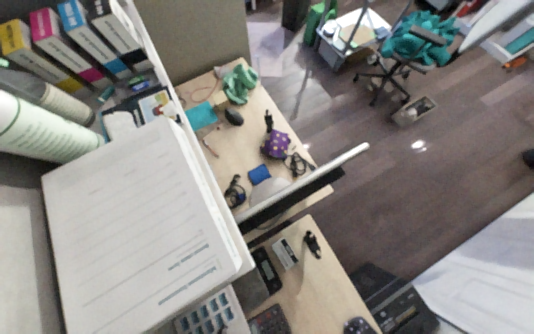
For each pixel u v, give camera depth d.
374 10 2.081
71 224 0.234
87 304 0.204
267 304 0.592
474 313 0.829
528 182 1.392
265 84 1.794
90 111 0.343
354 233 1.321
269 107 0.840
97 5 0.294
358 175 1.460
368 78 1.770
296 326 0.570
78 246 0.225
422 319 0.825
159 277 0.211
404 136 1.556
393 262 1.252
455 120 1.587
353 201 1.395
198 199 0.238
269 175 0.721
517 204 1.330
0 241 0.206
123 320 0.198
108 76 0.375
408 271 1.231
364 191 1.417
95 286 0.210
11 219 0.224
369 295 0.953
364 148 0.359
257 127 0.808
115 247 0.223
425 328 0.814
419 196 1.389
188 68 0.879
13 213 0.229
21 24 0.291
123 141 0.271
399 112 1.518
